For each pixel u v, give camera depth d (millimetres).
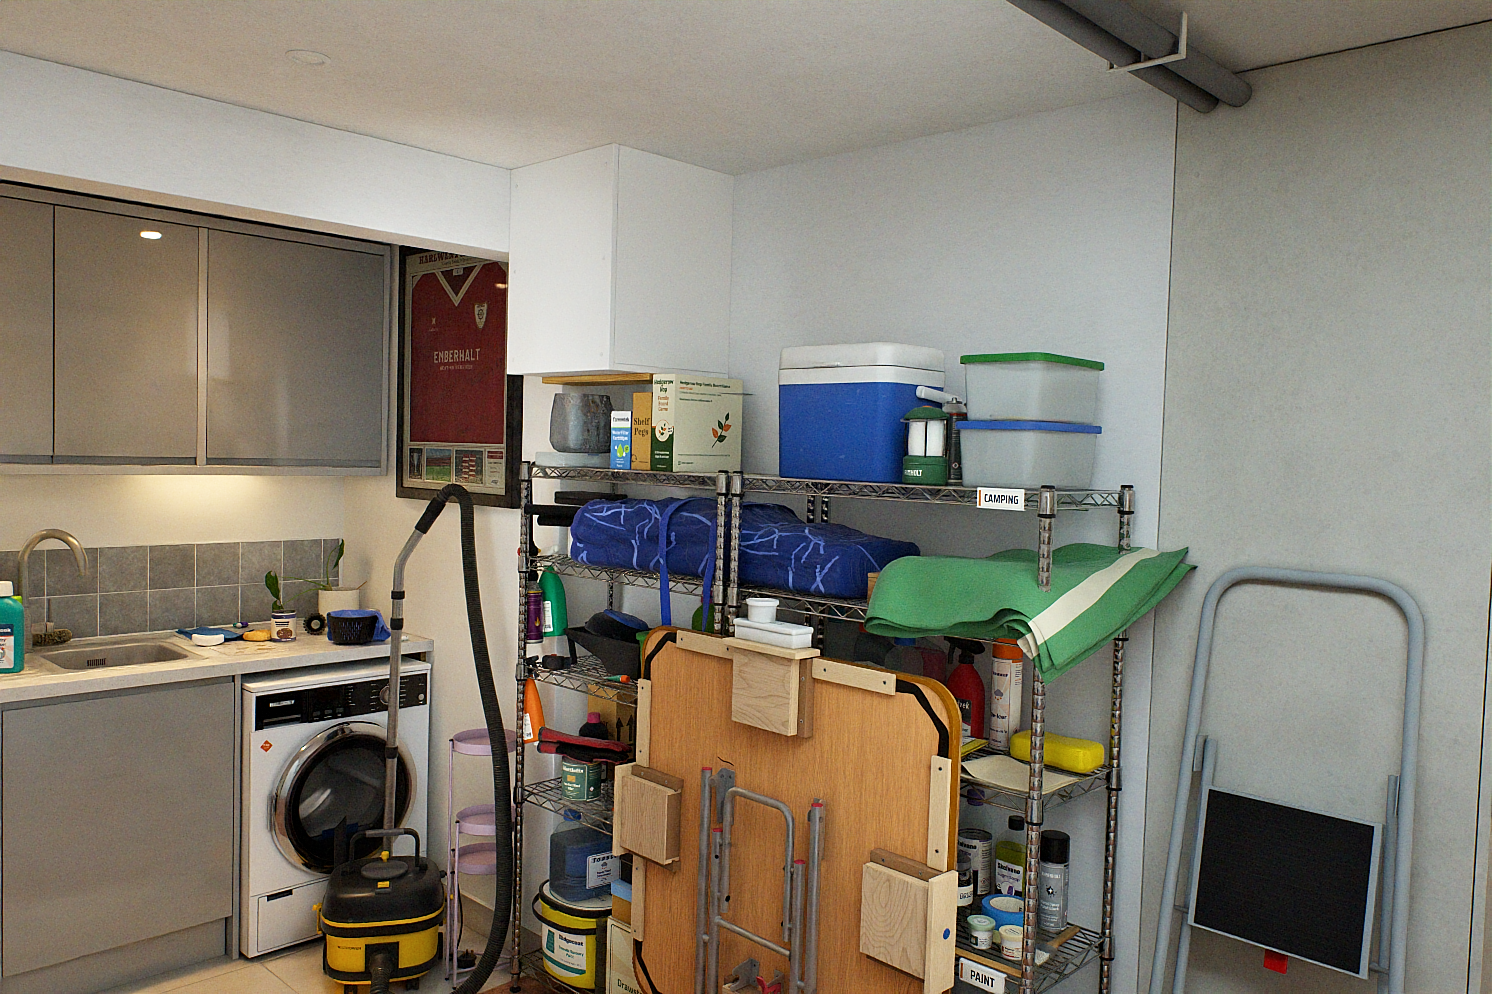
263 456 3670
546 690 3387
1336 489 2082
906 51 2139
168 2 2000
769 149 2862
